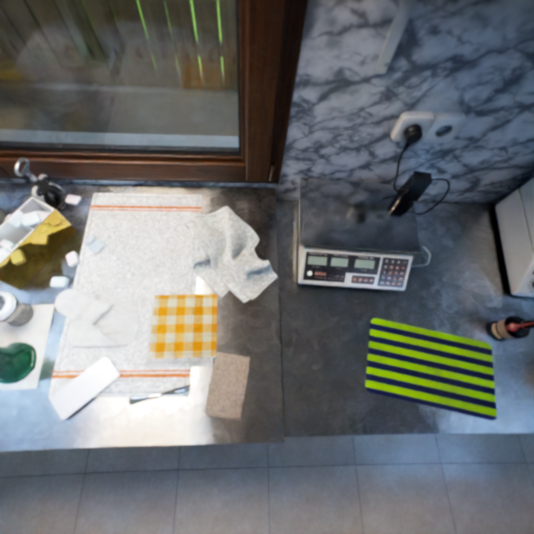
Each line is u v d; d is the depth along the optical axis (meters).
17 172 0.787
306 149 0.881
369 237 0.907
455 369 0.896
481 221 1.094
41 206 0.868
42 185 0.864
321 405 0.846
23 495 1.424
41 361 0.791
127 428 0.745
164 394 0.769
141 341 0.818
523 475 1.555
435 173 0.983
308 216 0.922
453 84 0.705
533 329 0.957
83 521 1.399
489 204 1.123
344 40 0.614
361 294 0.970
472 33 0.609
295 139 0.846
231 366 0.805
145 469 1.481
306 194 0.951
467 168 0.963
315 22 0.584
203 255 0.869
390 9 0.568
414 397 0.862
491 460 1.571
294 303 0.949
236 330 0.846
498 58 0.655
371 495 1.488
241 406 0.771
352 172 0.973
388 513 1.466
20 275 0.829
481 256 1.042
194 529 1.406
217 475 1.486
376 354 0.901
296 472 1.507
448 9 0.571
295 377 0.869
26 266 0.832
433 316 0.956
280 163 0.929
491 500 1.509
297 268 0.992
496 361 0.914
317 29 0.595
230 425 0.759
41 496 1.425
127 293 0.864
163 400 0.772
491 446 1.594
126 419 0.752
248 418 0.767
